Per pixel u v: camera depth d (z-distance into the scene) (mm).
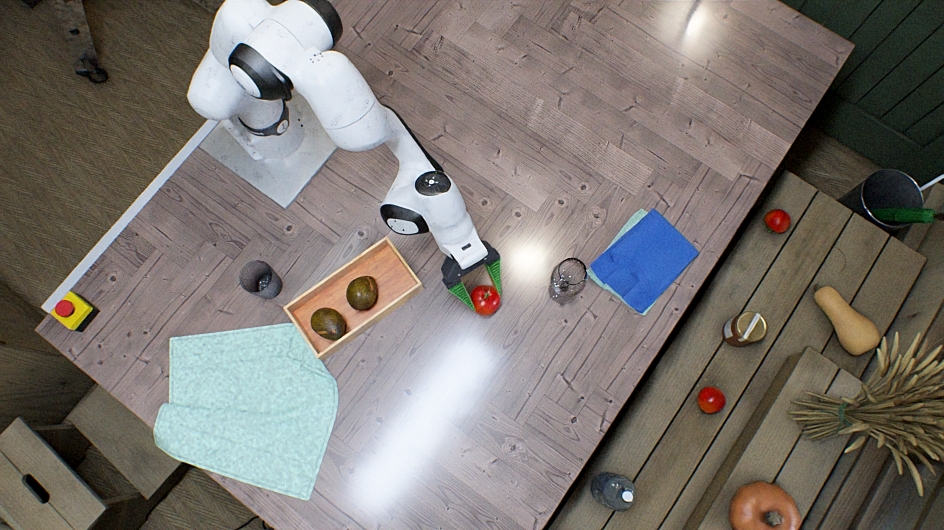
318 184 1729
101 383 1599
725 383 1897
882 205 2373
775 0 1864
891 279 1972
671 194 1714
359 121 1172
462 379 1596
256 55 1099
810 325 1938
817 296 1924
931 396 1274
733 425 1866
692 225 1692
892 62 2212
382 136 1227
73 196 2650
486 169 1736
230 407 1578
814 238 2007
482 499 1524
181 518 2330
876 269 1980
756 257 1993
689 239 1682
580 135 1760
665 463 1841
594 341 1617
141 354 1617
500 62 1818
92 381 2432
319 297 1642
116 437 2175
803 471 1706
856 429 1290
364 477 1539
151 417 1578
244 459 1547
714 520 1678
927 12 1984
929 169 2485
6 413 2114
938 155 2401
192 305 1648
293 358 1603
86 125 2732
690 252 1642
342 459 1549
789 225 1965
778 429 1735
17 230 2614
